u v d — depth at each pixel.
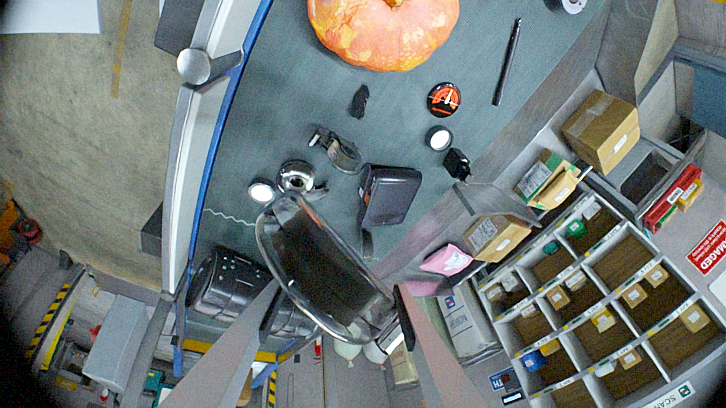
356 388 2.317
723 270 0.682
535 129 0.633
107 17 0.671
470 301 1.954
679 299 0.847
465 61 0.350
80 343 2.662
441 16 0.223
